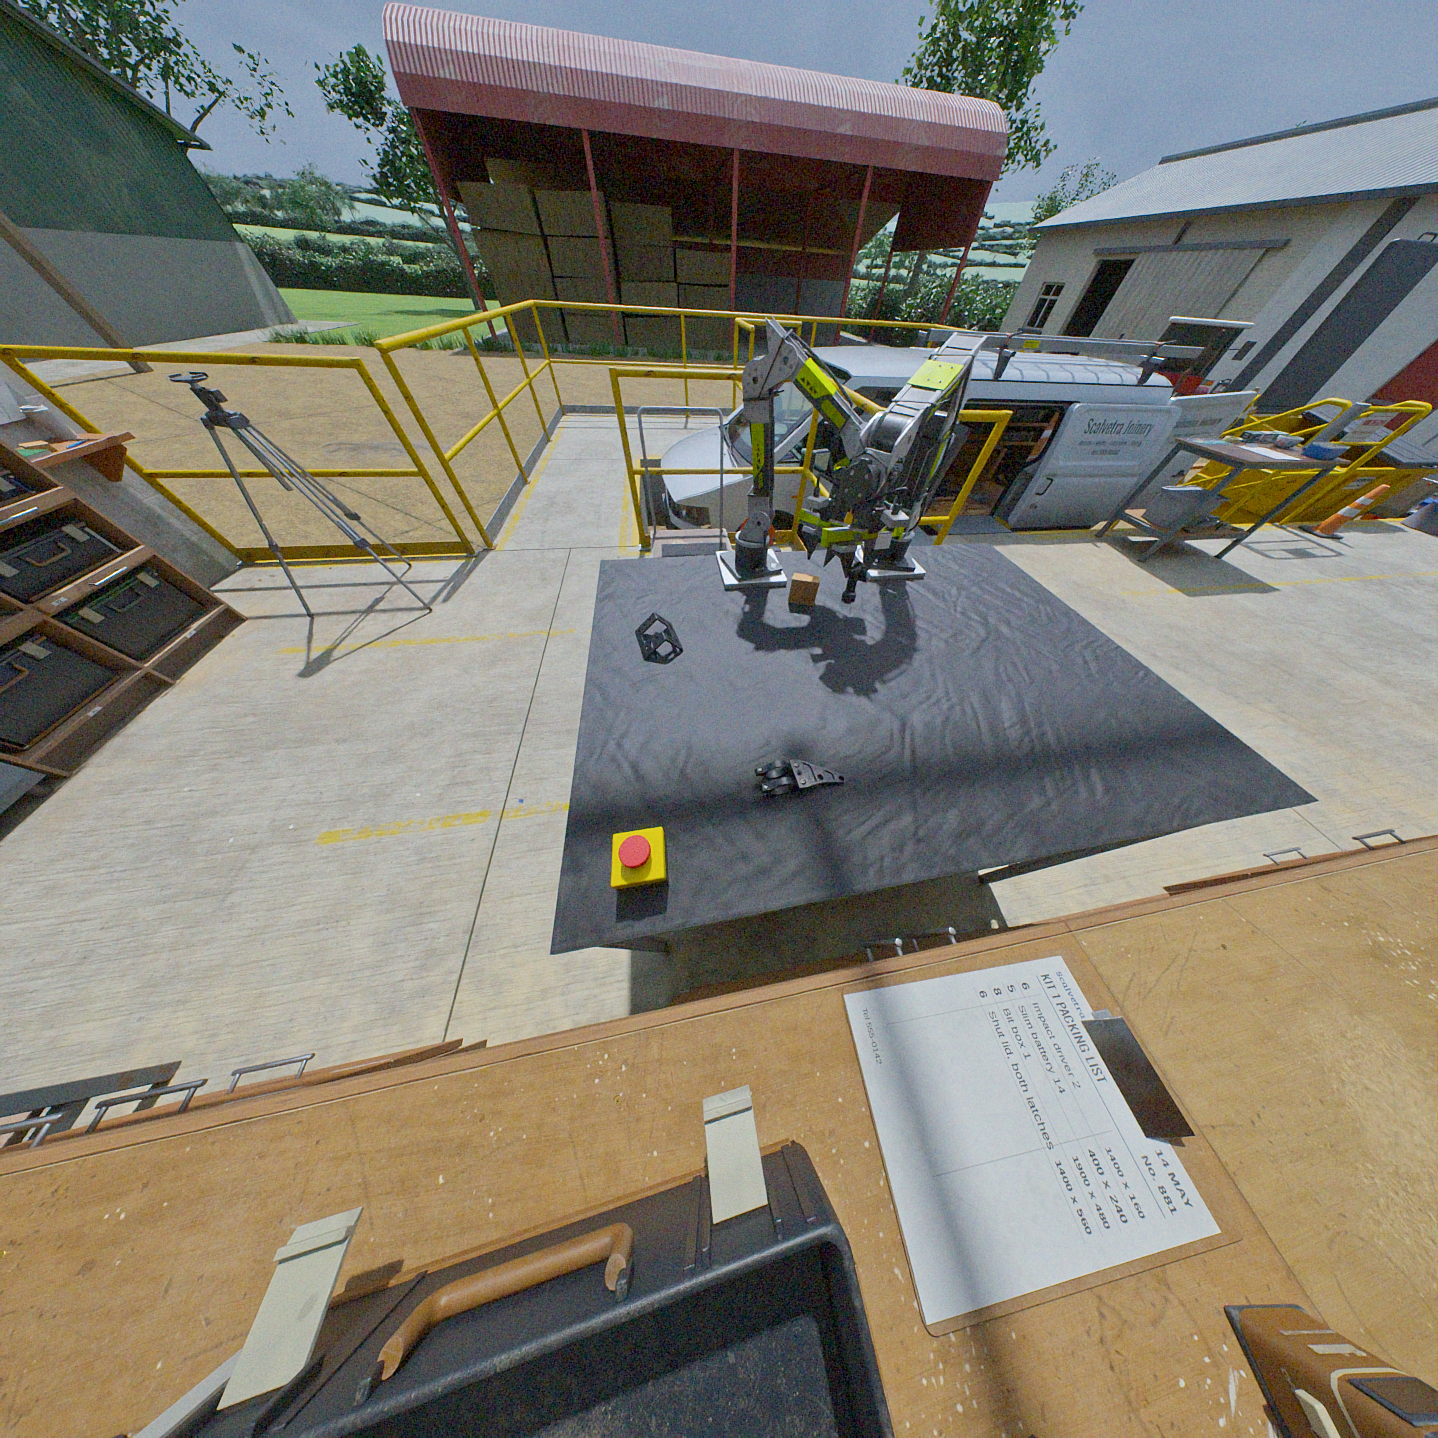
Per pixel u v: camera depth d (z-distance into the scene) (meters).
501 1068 0.350
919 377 0.607
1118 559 3.058
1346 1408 0.229
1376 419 2.926
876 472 0.584
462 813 1.393
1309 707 2.001
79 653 1.525
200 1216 0.289
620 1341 0.259
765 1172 0.289
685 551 2.406
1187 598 2.697
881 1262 0.291
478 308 21.840
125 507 1.913
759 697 0.693
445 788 1.455
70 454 1.595
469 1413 0.241
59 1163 0.303
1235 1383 0.265
